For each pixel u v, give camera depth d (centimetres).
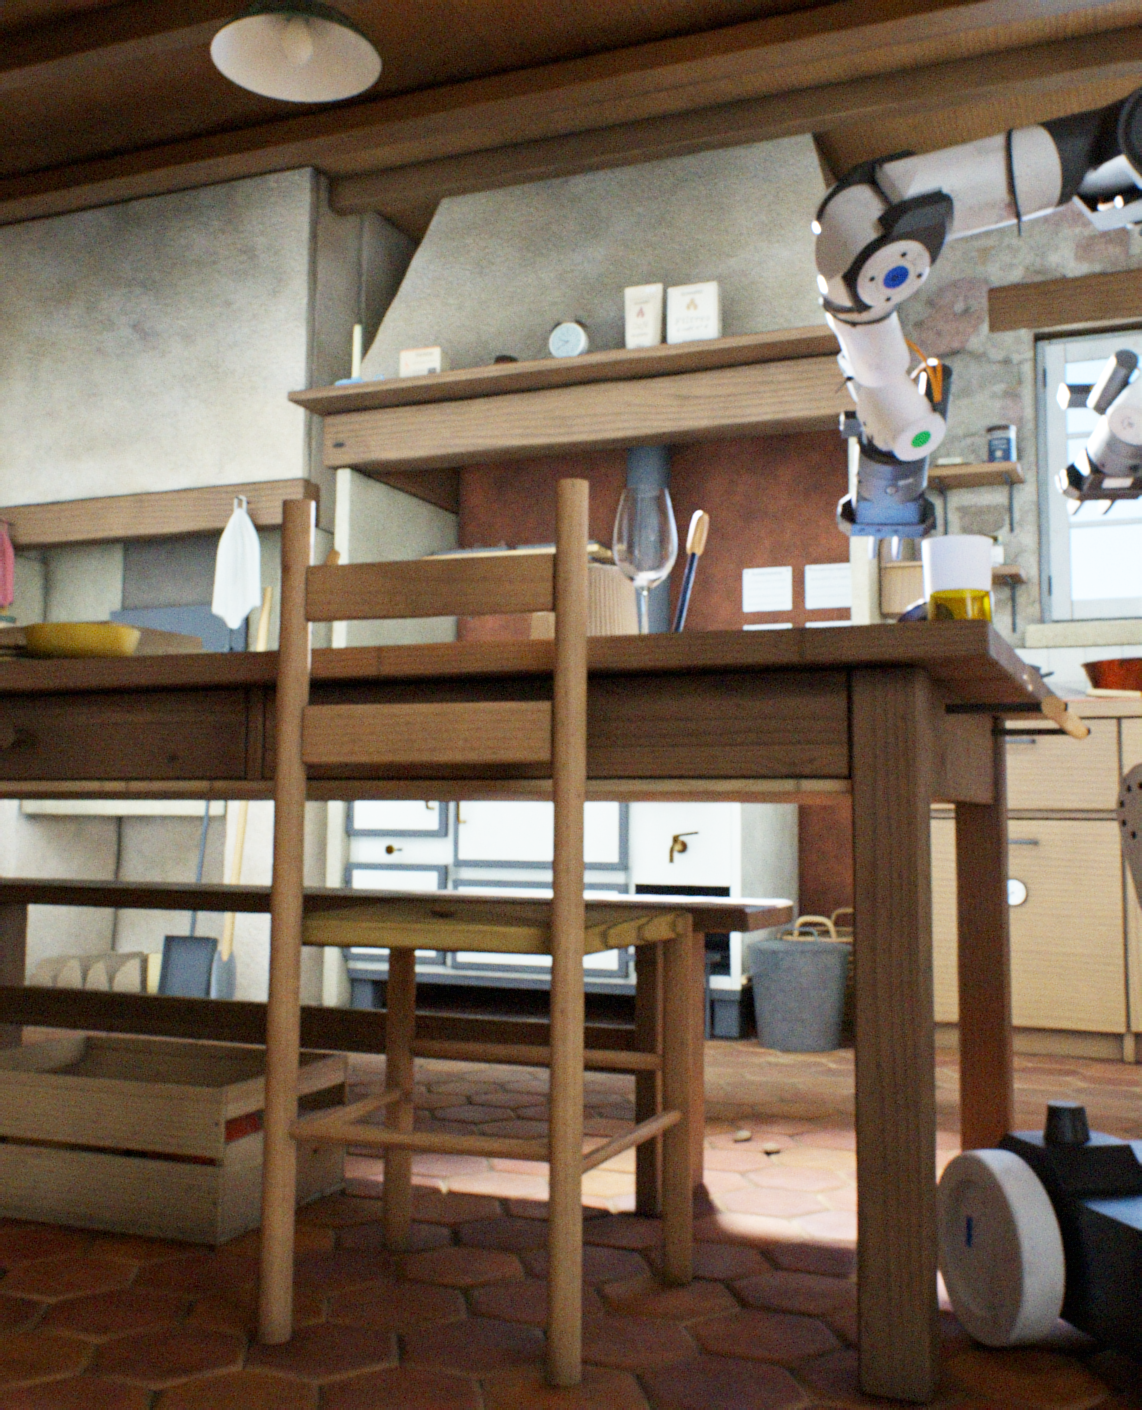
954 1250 166.0
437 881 417.7
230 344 461.4
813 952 362.8
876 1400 142.4
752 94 409.6
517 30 377.9
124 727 188.0
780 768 153.6
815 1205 215.5
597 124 428.1
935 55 388.0
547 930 154.0
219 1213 192.3
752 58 356.1
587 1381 146.7
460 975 415.0
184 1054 234.9
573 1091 148.3
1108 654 417.2
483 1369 149.5
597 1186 225.9
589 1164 152.7
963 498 441.0
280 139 404.6
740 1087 312.8
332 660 170.5
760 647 150.3
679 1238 178.6
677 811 394.5
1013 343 440.4
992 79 385.5
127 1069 238.5
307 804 442.3
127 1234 196.8
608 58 366.8
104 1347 154.4
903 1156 144.1
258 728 180.1
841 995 368.4
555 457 493.9
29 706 194.6
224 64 265.5
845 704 151.5
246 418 455.5
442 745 157.5
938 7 334.5
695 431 397.4
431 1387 144.5
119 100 416.9
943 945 369.3
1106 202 156.3
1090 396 201.4
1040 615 440.0
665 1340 158.6
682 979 181.9
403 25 376.1
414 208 488.0
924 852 148.1
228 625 448.9
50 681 186.8
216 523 454.6
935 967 369.6
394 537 463.6
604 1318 165.5
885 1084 145.4
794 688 153.8
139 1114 198.1
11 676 189.5
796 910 440.6
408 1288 175.1
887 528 185.7
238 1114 197.1
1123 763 356.9
